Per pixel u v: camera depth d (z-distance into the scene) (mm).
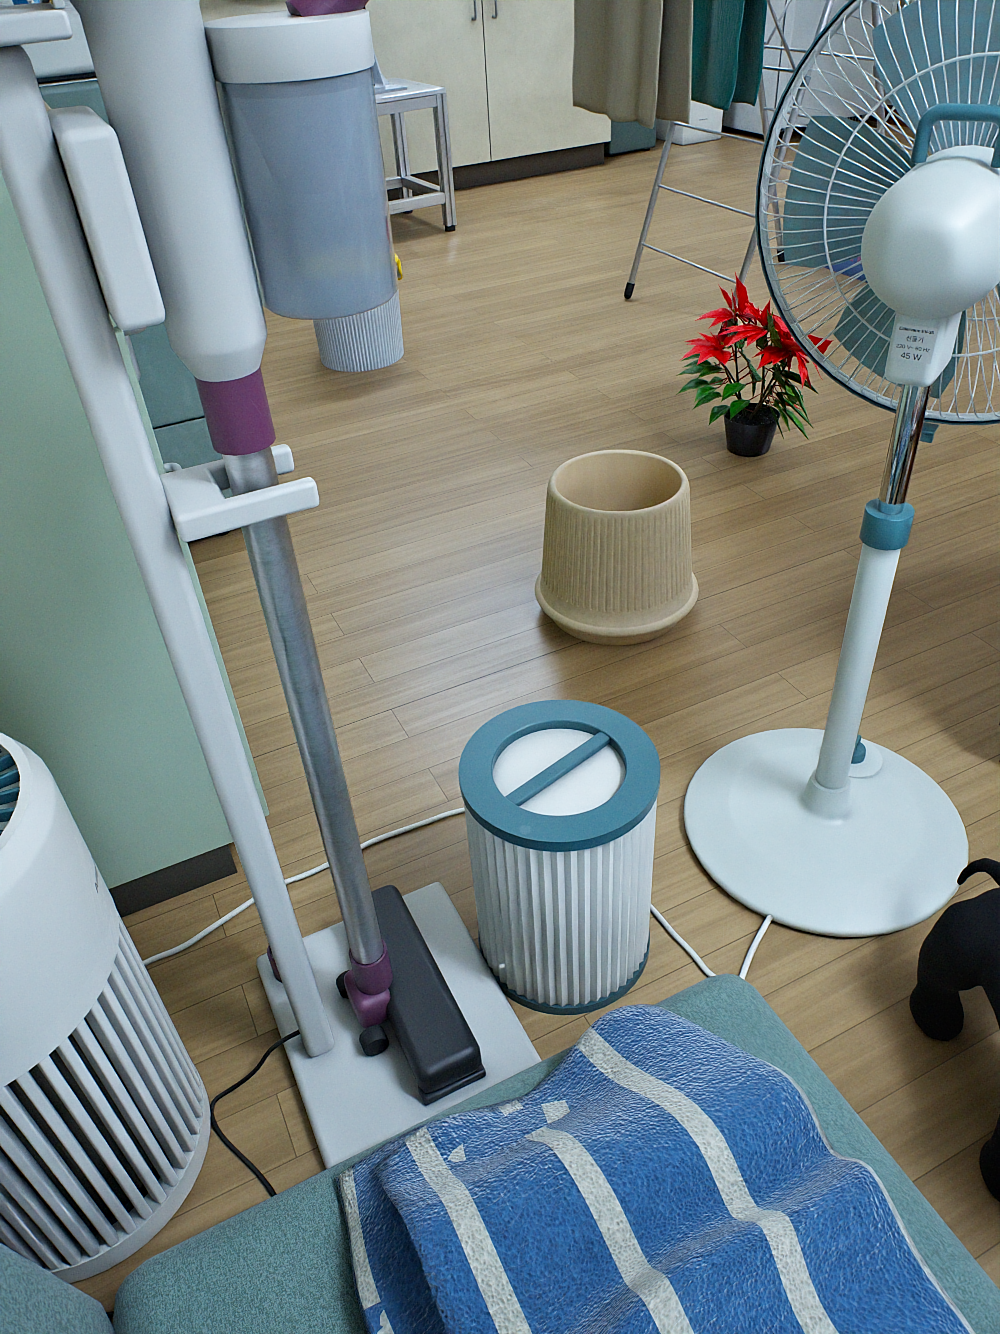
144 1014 849
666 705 1474
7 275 782
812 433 2167
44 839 683
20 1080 713
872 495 1936
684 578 1570
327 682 1565
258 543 675
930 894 1149
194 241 538
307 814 1338
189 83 499
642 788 942
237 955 1163
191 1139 934
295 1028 1058
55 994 711
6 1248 634
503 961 1070
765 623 1622
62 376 841
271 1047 1016
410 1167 730
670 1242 641
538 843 900
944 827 1223
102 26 477
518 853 923
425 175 4111
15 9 470
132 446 592
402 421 2343
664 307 2873
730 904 1180
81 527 920
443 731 1456
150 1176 875
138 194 528
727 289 2968
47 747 1033
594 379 2478
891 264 754
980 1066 1003
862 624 1041
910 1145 945
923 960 996
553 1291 628
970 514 1858
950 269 734
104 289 523
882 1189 643
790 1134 691
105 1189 832
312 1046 1012
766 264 990
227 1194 945
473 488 2055
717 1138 675
